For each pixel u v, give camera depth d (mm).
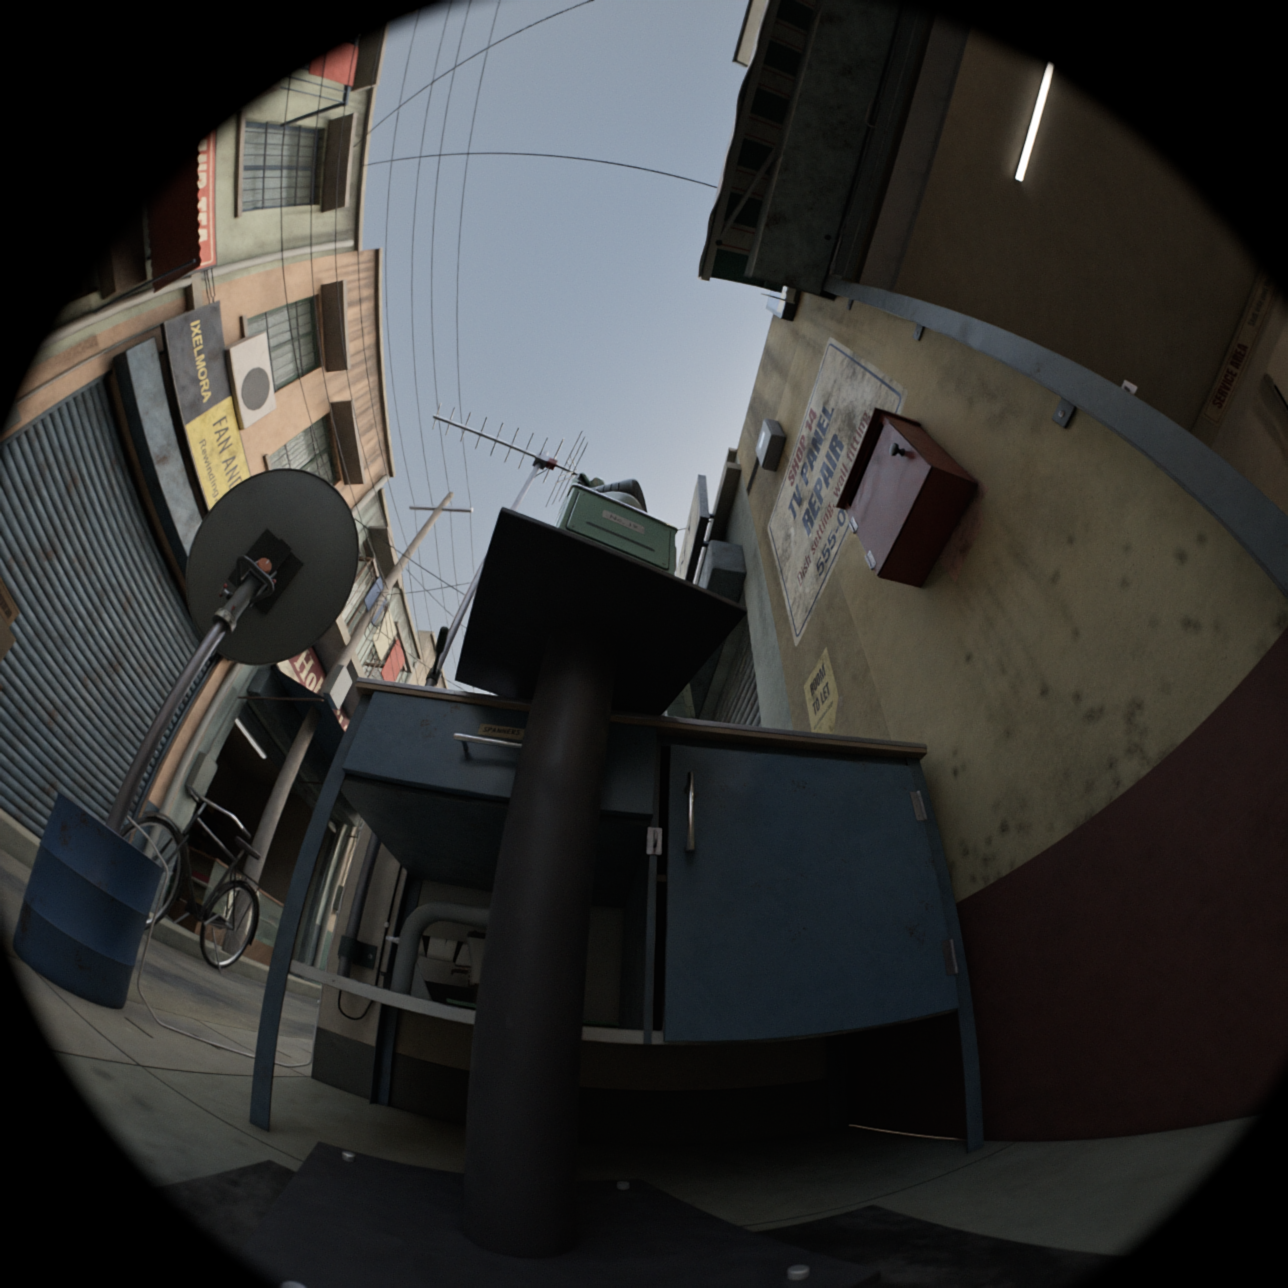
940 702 905
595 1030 524
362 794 703
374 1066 703
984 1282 108
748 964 604
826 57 633
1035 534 649
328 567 1289
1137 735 435
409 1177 323
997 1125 440
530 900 450
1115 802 455
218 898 2050
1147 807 400
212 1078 345
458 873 976
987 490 772
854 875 717
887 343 1143
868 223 1243
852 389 1401
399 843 864
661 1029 634
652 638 738
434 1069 769
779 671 1955
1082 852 495
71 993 226
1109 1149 220
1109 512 484
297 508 1167
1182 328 1275
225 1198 109
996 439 732
